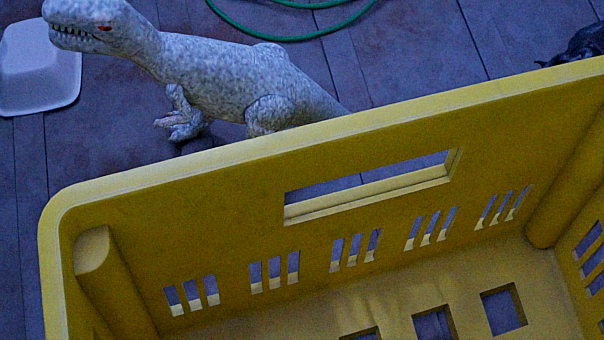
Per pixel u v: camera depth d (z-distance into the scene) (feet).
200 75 1.203
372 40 1.672
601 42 1.193
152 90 1.588
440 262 1.399
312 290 1.352
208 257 1.085
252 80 1.241
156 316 1.230
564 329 1.348
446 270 1.392
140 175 0.872
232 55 1.223
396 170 1.527
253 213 1.005
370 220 1.152
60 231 0.839
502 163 1.120
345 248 1.222
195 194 0.910
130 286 1.023
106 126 1.545
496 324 1.389
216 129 1.552
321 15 1.685
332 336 1.328
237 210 0.983
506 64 1.649
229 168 0.883
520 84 0.954
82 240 0.895
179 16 1.668
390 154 0.978
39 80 1.508
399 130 0.929
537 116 1.016
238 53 1.231
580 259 1.305
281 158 0.899
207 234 1.018
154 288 1.124
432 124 0.942
